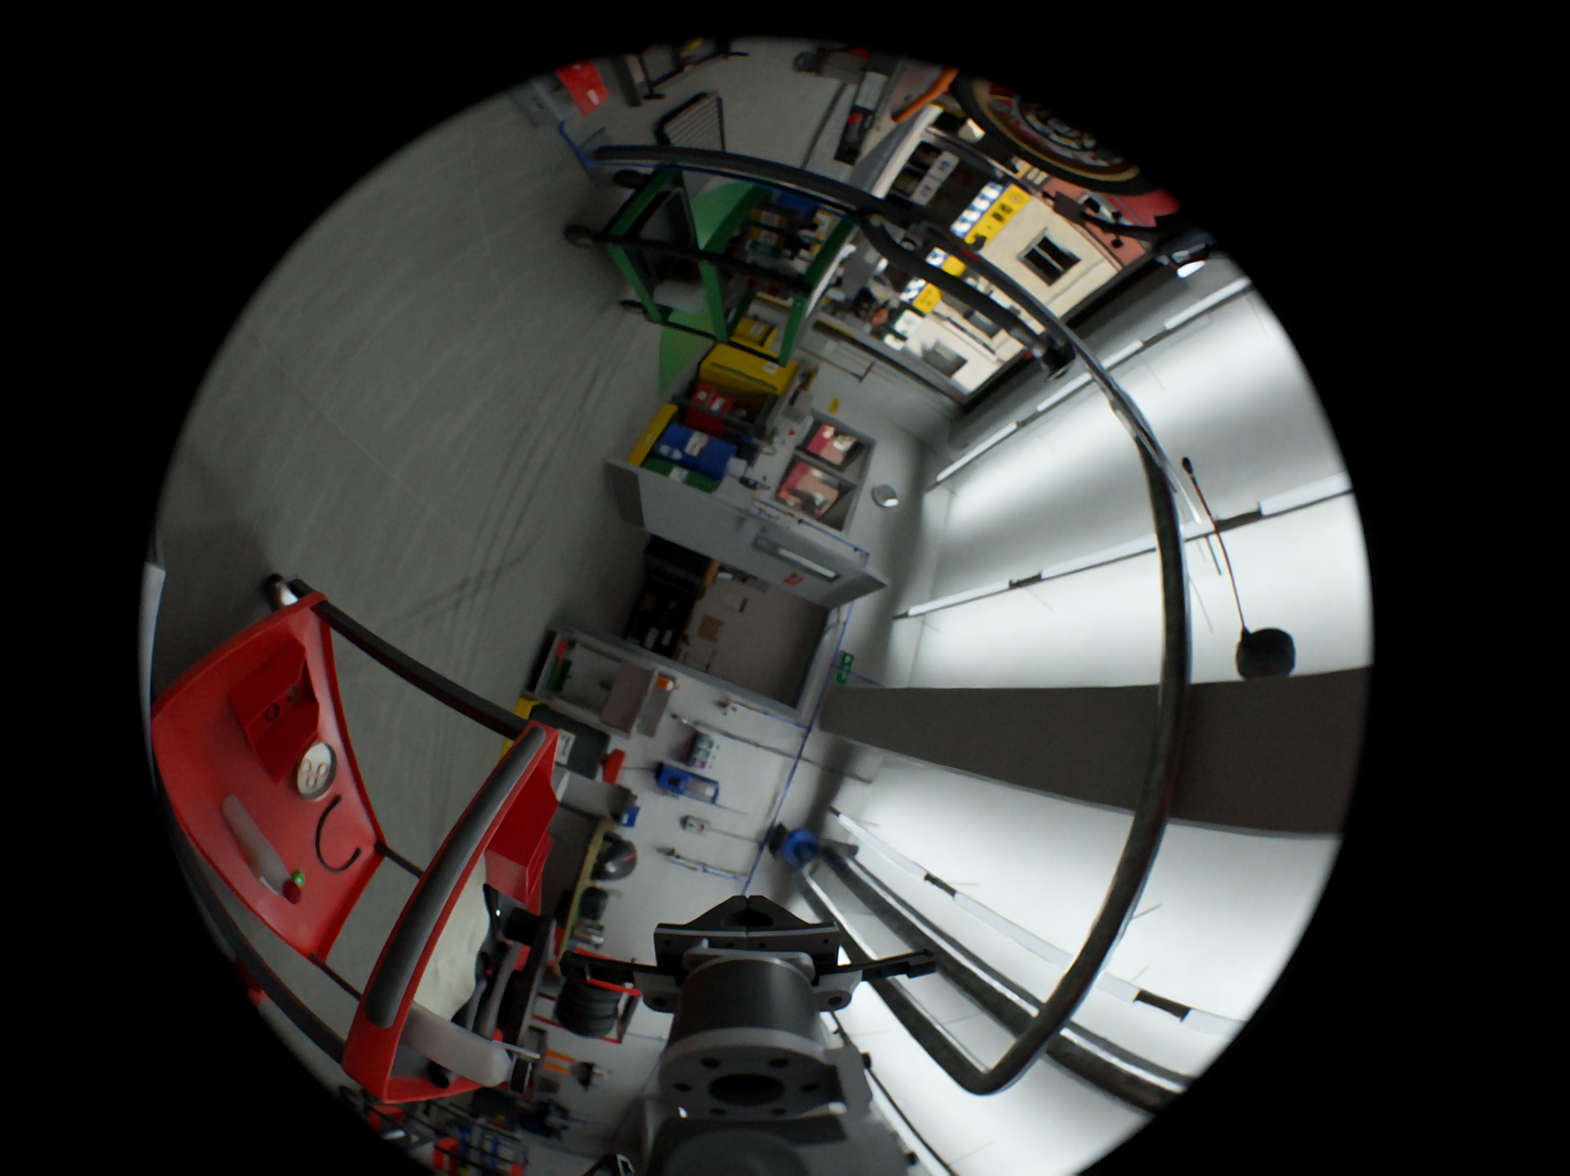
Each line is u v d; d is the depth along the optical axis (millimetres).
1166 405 1119
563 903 2443
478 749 1875
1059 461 2285
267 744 249
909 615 3224
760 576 3311
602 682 2810
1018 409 2539
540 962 487
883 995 1107
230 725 157
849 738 2803
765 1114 58
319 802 419
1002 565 2787
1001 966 1307
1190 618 638
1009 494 2902
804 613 7081
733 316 1253
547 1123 1657
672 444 2748
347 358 279
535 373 1024
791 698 6827
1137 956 641
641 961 2797
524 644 2162
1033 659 2176
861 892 2382
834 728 3110
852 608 3559
